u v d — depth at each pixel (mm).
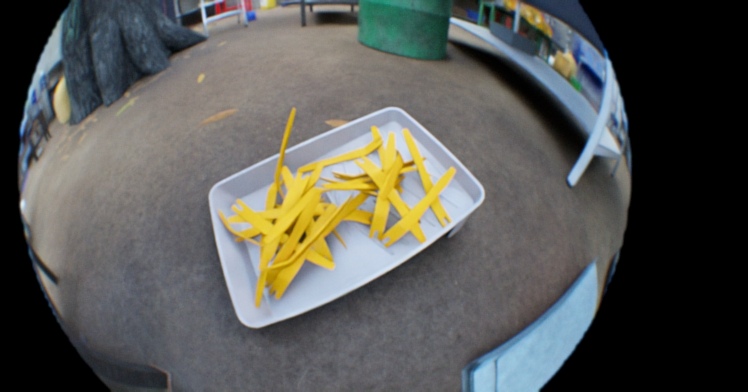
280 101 729
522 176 487
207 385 193
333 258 356
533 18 1490
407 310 303
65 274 228
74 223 366
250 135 610
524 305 250
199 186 489
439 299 308
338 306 318
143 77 1239
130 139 652
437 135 602
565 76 1804
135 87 1106
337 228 384
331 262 326
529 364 118
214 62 1120
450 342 247
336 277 334
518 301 262
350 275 333
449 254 365
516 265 318
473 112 706
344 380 225
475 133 616
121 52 939
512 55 729
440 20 896
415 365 230
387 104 709
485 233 384
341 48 1134
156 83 1048
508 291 285
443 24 923
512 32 988
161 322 261
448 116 674
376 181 350
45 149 852
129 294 281
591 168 496
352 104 705
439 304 302
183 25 3530
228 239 363
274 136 602
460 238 385
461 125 642
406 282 338
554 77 725
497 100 807
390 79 848
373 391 206
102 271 296
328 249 343
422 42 991
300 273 347
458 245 375
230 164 535
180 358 219
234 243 368
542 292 251
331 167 460
